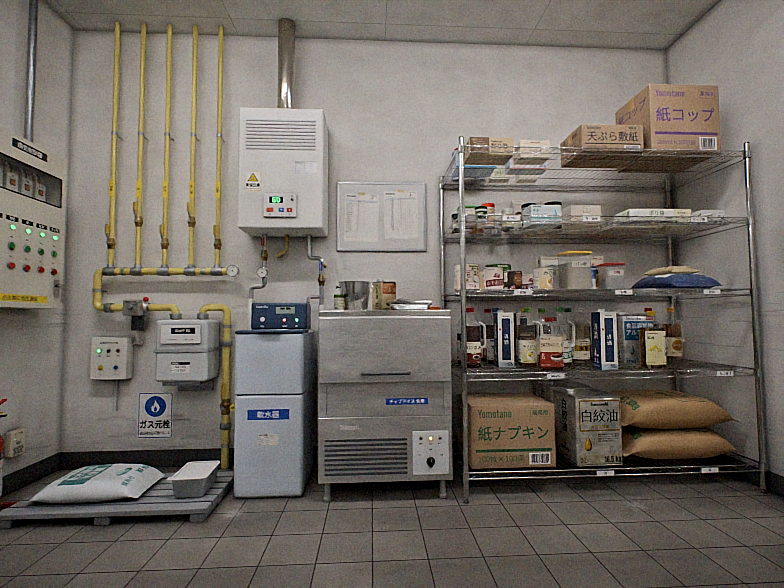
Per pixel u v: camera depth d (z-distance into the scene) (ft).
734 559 4.701
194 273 7.648
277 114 7.381
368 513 5.857
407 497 6.371
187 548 4.992
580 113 8.584
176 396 7.821
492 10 7.593
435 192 8.317
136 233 7.650
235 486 6.329
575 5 7.483
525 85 8.544
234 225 8.047
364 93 8.334
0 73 6.447
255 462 6.358
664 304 8.481
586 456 6.420
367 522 5.600
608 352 6.541
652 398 6.937
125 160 7.987
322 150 7.401
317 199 7.345
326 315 6.243
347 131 8.274
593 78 8.640
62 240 7.001
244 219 7.252
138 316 7.532
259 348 6.449
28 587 4.282
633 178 8.580
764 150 6.576
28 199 6.308
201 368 7.239
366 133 8.295
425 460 6.211
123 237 7.912
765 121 6.558
